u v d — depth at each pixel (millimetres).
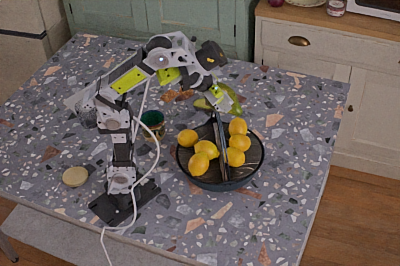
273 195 1489
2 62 2607
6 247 2046
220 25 2115
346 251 2133
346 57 2025
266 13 2007
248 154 1485
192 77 1141
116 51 2114
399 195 2351
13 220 2054
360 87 2125
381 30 1870
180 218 1440
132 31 2320
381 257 2094
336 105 1788
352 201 2343
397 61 1939
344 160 2471
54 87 1944
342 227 2233
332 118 1736
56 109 1839
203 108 1755
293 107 1788
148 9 2189
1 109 1858
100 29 2384
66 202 1498
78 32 2258
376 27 1887
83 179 1545
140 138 1699
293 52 2128
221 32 2141
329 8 1929
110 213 1449
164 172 1578
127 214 1445
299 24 2012
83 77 1983
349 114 2260
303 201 1465
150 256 1906
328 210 2312
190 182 1542
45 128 1760
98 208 1465
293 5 2030
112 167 1357
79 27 2424
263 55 2201
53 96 1900
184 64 1091
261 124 1727
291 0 2051
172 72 1123
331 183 2437
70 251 1931
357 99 2179
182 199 1493
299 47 2081
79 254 1920
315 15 1963
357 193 2379
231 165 1426
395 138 2267
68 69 2033
